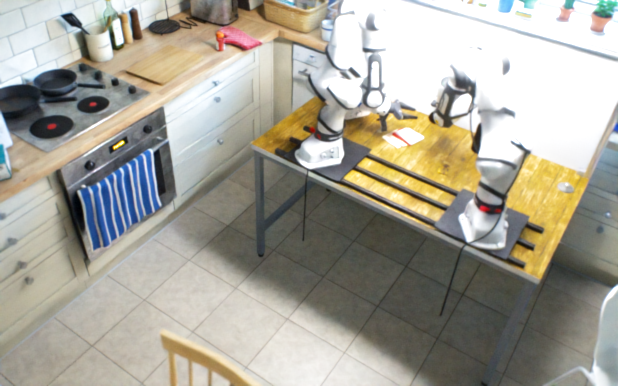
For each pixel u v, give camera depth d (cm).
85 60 293.4
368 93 243.2
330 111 234.7
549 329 282.6
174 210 329.5
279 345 270.7
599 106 235.5
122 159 260.9
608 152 260.3
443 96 226.3
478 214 214.5
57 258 256.6
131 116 255.3
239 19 337.4
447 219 225.1
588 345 276.1
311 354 267.5
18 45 263.2
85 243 262.0
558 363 267.9
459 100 236.2
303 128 273.5
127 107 260.8
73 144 237.9
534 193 243.1
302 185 361.8
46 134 240.4
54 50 280.4
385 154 261.2
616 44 288.4
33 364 259.1
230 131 334.8
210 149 324.7
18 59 266.1
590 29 298.8
